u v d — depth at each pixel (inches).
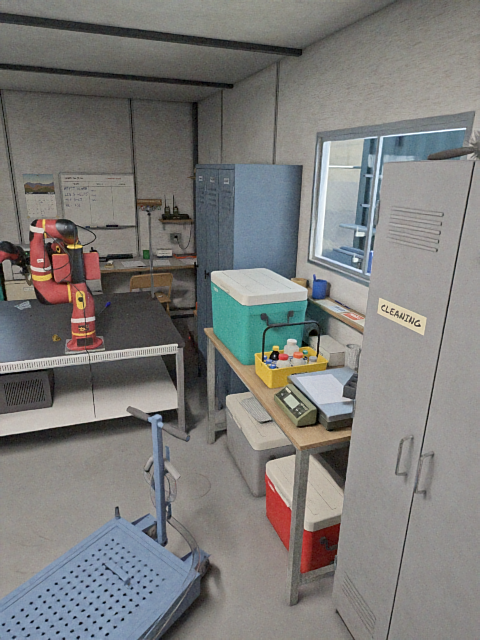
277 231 108.32
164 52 105.74
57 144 173.21
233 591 76.07
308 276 107.84
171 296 208.86
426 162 43.76
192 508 94.39
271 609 73.09
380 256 51.77
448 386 43.76
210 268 126.54
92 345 104.03
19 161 170.66
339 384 73.75
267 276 97.21
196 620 71.09
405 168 46.56
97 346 104.38
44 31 91.17
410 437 49.21
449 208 41.58
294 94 105.98
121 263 182.27
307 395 70.01
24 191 174.42
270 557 82.85
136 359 145.07
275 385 78.62
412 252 46.74
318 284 96.19
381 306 52.42
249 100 132.13
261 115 125.01
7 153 168.41
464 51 60.41
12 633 61.73
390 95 74.86
